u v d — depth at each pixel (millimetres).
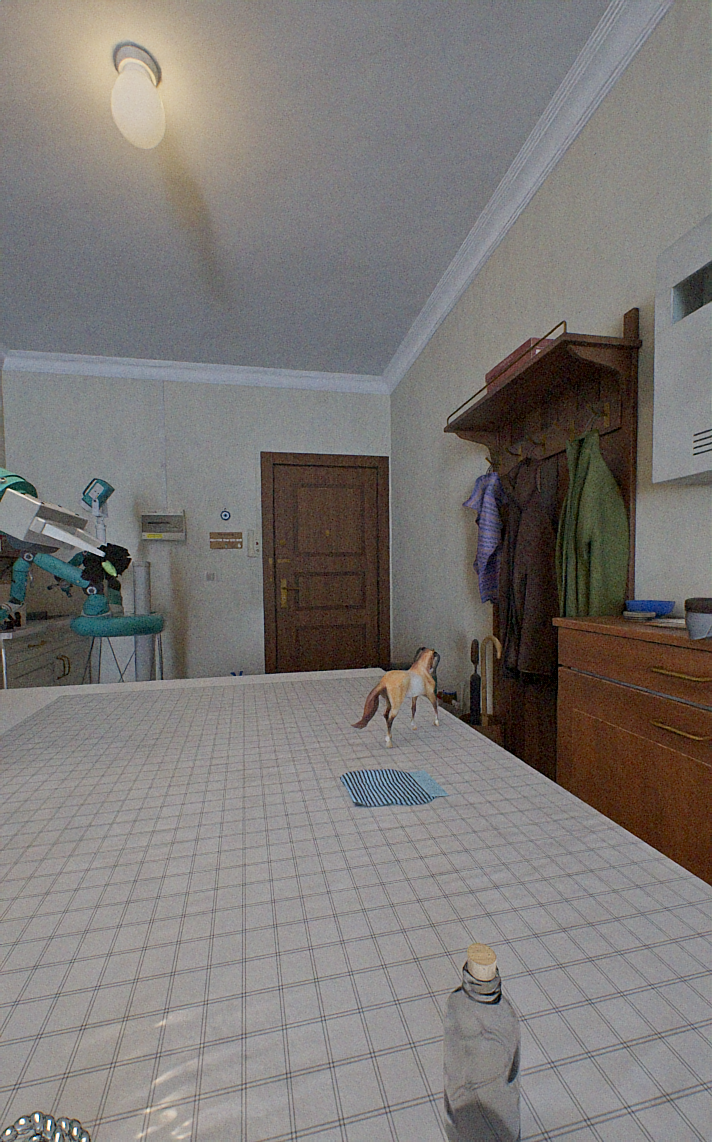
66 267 2469
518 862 491
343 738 872
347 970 359
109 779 706
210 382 3705
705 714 896
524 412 1952
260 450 3810
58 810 614
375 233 2251
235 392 3754
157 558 3694
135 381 3609
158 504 3678
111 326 3052
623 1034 307
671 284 1107
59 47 1447
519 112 1669
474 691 2075
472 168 1897
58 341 3236
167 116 1667
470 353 2509
